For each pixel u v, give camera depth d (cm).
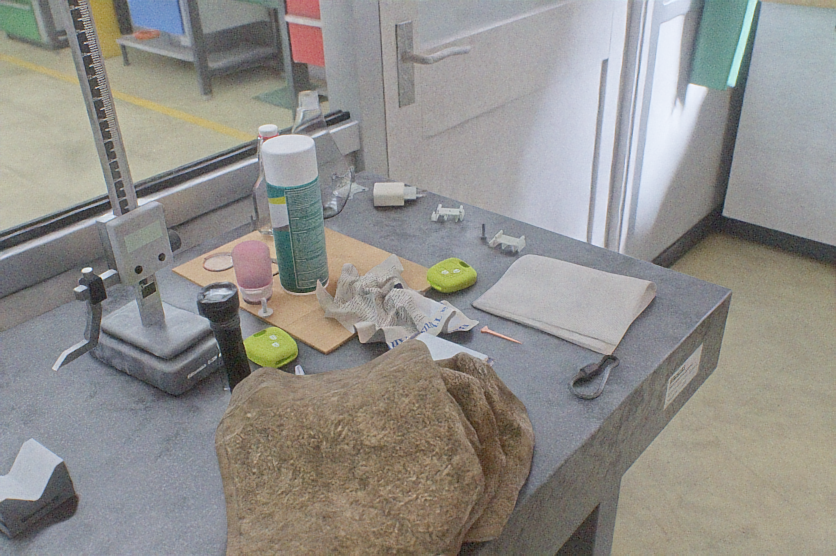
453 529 59.4
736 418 204.4
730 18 219.6
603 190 218.5
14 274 94.3
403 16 135.6
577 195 210.5
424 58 135.5
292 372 82.7
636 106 208.8
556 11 171.6
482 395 68.9
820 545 168.4
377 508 61.4
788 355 227.1
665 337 85.9
